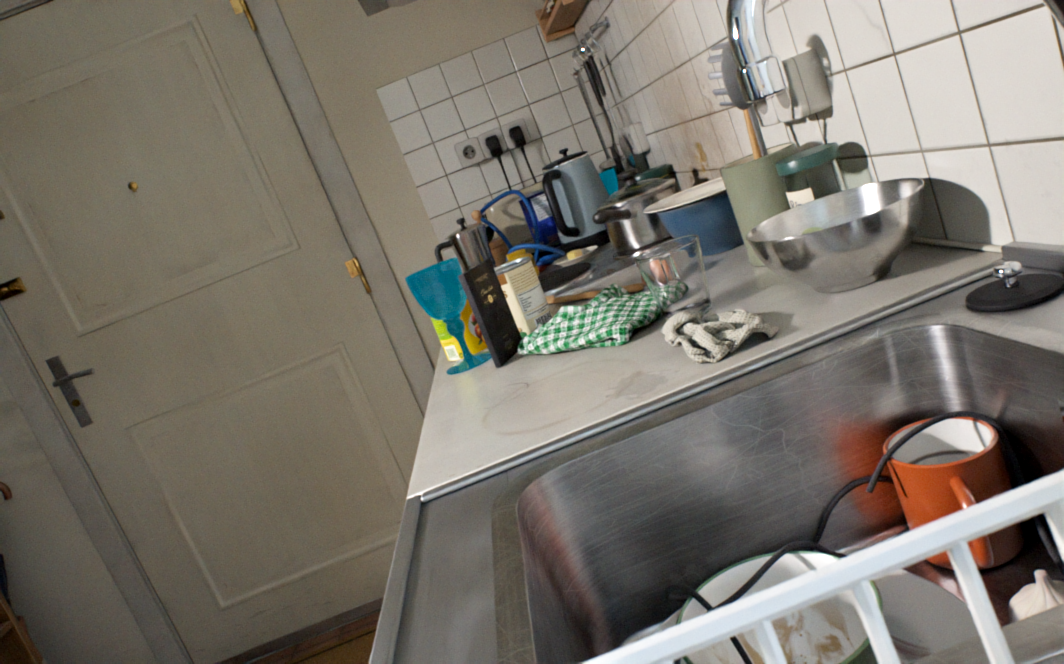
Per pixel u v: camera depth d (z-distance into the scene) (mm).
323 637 2398
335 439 2315
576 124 2202
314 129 2148
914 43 697
